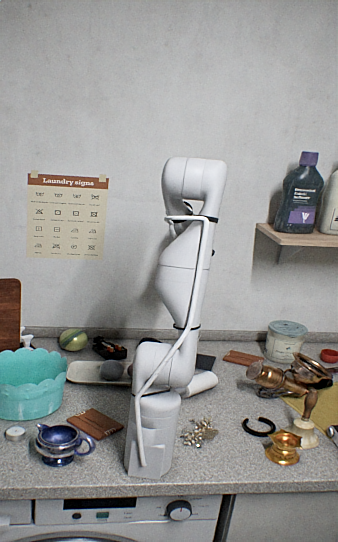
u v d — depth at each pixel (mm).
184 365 922
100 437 1128
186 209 1023
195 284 906
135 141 1422
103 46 1320
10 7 1262
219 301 1646
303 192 1389
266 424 1229
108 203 1480
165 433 982
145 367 925
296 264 1628
